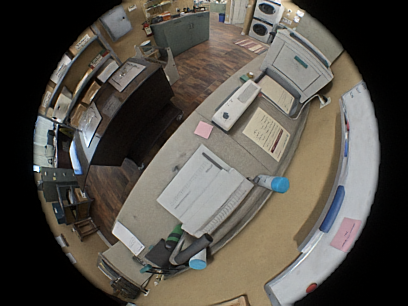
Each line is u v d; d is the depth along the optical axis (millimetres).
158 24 671
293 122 572
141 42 957
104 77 752
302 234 170
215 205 418
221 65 1497
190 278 328
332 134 245
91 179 1292
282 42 284
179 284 299
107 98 490
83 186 417
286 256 152
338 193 103
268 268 159
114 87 500
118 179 1293
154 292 234
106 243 1033
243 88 509
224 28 1778
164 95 765
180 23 829
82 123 470
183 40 1257
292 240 186
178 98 1418
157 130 1166
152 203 527
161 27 742
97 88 765
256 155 551
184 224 409
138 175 1299
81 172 430
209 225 418
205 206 418
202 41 1597
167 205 467
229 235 467
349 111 122
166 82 672
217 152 556
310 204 222
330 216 93
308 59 250
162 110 1196
